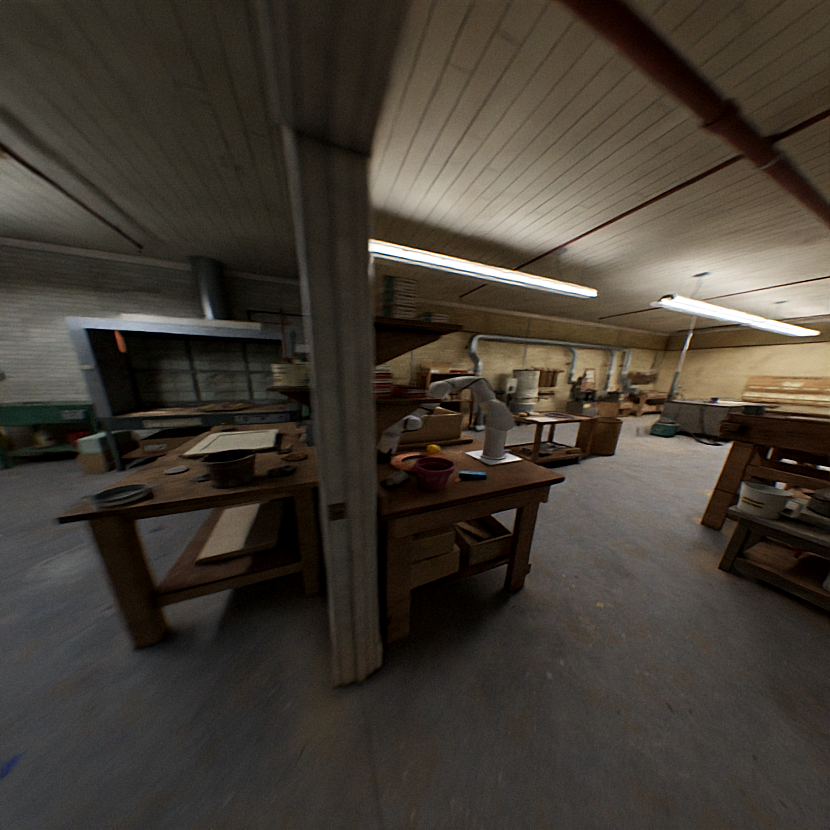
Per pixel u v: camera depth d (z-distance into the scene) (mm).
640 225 1995
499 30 879
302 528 1028
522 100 1102
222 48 949
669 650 936
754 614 1086
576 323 5528
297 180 448
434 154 1383
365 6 273
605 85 1039
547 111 1146
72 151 1408
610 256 2522
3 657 874
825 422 1304
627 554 1438
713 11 824
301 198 457
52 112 1193
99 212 1959
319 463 601
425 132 1257
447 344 4472
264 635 962
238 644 929
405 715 745
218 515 1402
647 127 1211
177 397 2917
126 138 1322
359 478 629
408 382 4376
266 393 3256
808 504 1186
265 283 3250
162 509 843
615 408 6115
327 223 475
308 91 364
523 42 910
